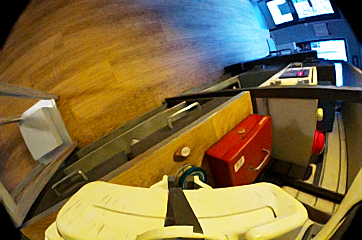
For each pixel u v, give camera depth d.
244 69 1.294
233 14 1.553
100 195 0.084
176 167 0.299
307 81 0.259
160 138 0.367
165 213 0.075
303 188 0.363
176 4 1.063
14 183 0.416
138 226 0.062
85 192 0.082
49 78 0.621
